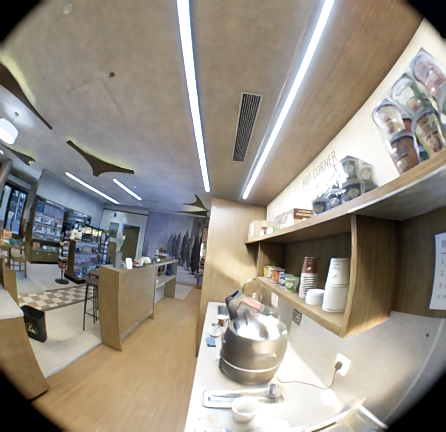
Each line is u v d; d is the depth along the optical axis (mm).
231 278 1847
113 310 1348
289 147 895
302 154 936
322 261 753
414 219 248
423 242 200
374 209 258
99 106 1245
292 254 1155
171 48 758
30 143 1527
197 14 490
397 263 289
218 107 1391
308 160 986
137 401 498
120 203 6201
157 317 2534
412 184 131
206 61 895
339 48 256
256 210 2086
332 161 748
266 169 1201
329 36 228
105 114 1390
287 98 555
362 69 287
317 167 916
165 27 567
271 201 1917
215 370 536
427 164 102
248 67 922
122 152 2272
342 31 185
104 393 415
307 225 536
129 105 1322
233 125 1629
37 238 2506
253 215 2067
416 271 202
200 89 1182
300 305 506
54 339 681
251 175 1331
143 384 763
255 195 1782
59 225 3675
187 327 2382
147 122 1617
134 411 361
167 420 373
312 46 288
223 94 1227
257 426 155
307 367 496
